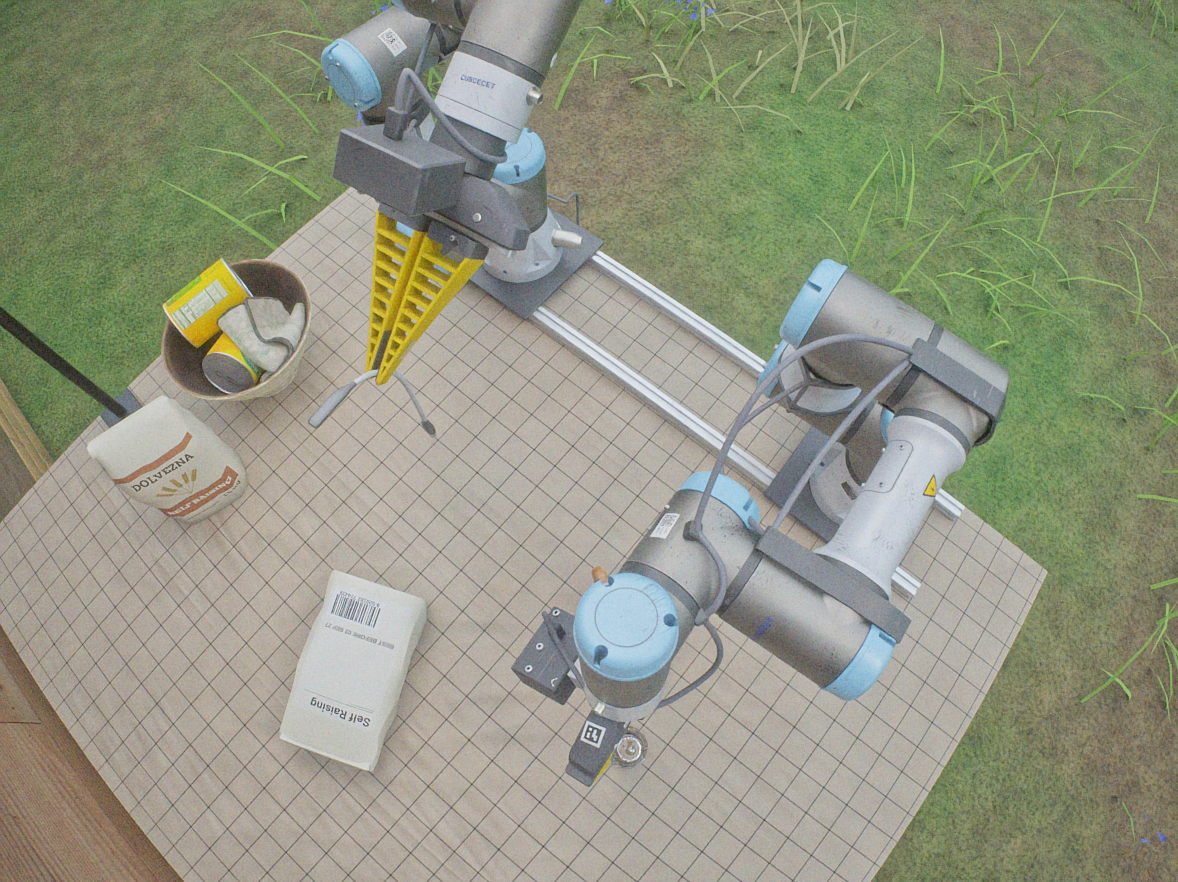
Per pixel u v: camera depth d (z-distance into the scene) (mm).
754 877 695
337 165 387
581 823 724
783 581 425
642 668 379
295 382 950
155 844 700
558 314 989
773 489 853
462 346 969
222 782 736
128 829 759
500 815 728
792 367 668
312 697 704
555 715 773
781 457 898
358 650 723
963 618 807
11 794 622
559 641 529
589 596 400
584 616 393
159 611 819
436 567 844
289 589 833
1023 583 822
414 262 477
